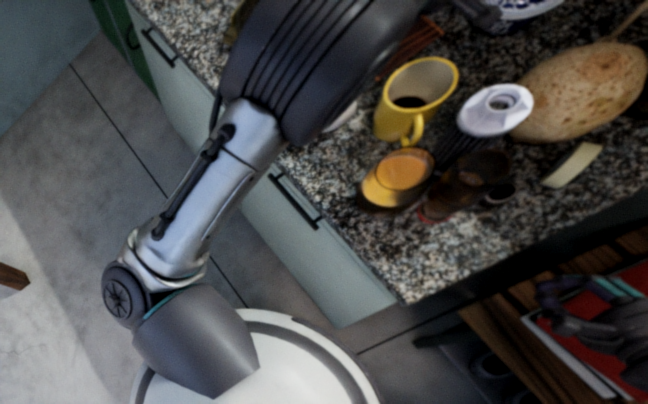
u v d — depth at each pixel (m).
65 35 1.836
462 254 0.553
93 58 1.899
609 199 0.487
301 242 0.993
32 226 2.014
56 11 1.722
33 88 2.008
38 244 1.984
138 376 0.434
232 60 0.244
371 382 0.331
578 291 0.735
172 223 0.331
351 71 0.208
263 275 1.429
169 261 0.348
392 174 0.548
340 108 0.240
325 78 0.216
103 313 1.760
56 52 1.891
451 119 0.571
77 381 1.802
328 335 0.352
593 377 0.716
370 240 0.609
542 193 0.517
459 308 1.148
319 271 1.009
